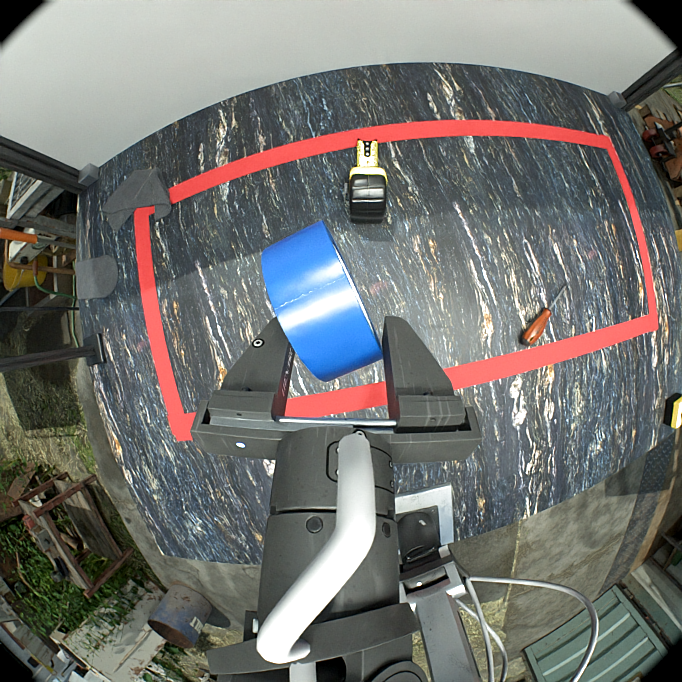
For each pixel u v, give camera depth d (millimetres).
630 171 363
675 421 362
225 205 437
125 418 487
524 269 415
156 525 511
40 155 283
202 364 463
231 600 1410
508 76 370
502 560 1258
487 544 1252
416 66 386
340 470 57
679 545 826
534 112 377
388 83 396
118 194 437
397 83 395
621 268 394
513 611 1302
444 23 266
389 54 362
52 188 485
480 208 411
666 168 913
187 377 468
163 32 197
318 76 402
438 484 457
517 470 446
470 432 135
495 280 420
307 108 411
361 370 447
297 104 411
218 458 478
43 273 1134
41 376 1360
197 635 1133
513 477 447
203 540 503
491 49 316
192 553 511
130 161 439
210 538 501
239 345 456
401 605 75
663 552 1087
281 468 119
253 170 428
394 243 427
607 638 768
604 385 419
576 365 421
